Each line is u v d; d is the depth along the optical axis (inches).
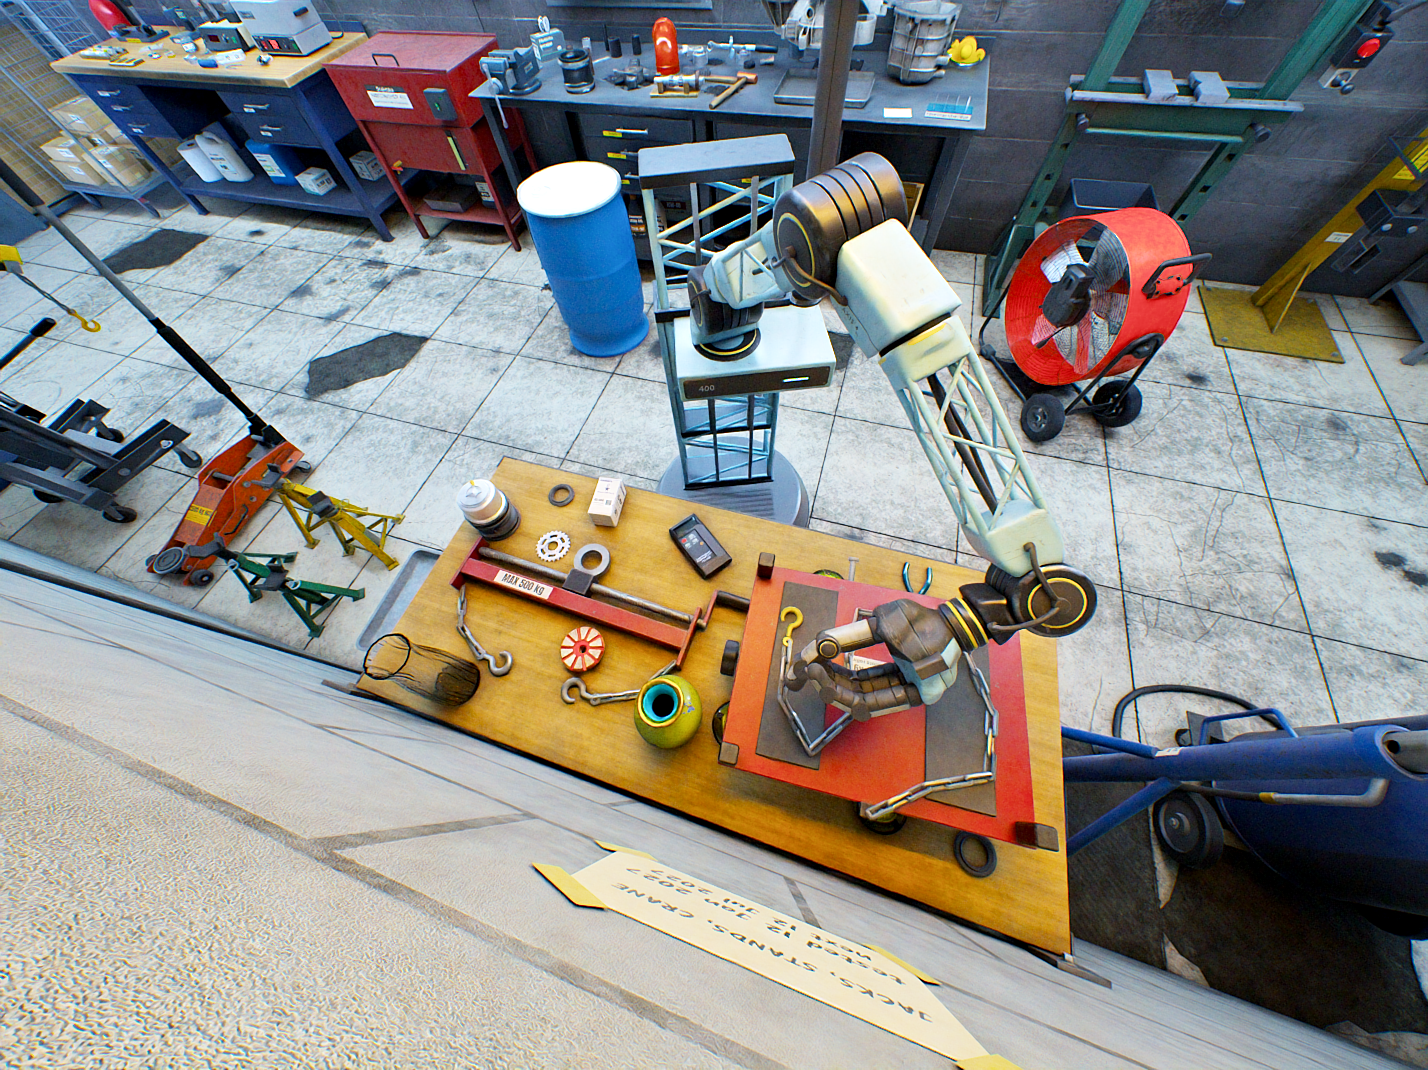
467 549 38.98
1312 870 44.69
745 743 26.55
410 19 108.12
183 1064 3.13
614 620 33.80
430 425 95.69
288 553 82.15
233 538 83.24
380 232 129.66
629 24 97.04
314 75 106.28
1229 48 76.63
